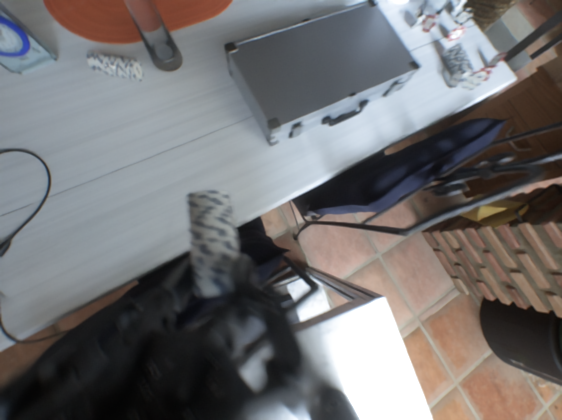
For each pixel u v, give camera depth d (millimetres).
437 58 547
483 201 275
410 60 448
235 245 168
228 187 406
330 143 455
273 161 429
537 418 1151
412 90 515
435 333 1171
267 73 394
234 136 429
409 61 447
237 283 130
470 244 1033
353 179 504
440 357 1149
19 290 330
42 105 391
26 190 359
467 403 1119
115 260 355
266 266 342
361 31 446
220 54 464
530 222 783
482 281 1075
